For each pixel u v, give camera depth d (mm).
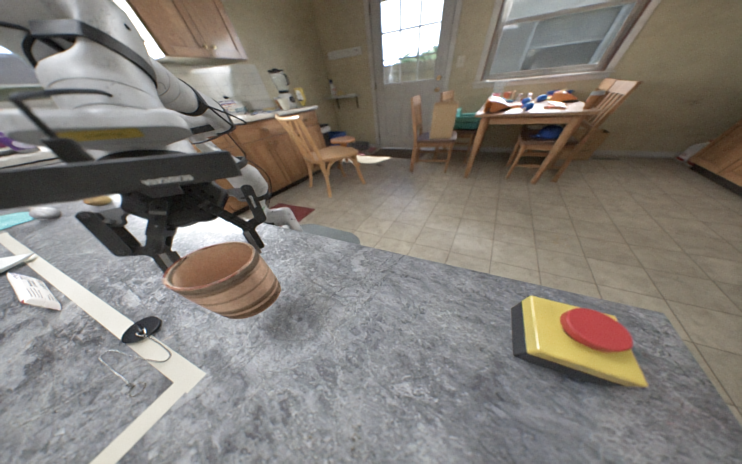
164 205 185
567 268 1057
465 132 2203
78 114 129
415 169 2435
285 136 1897
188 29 1320
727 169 1511
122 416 191
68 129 127
